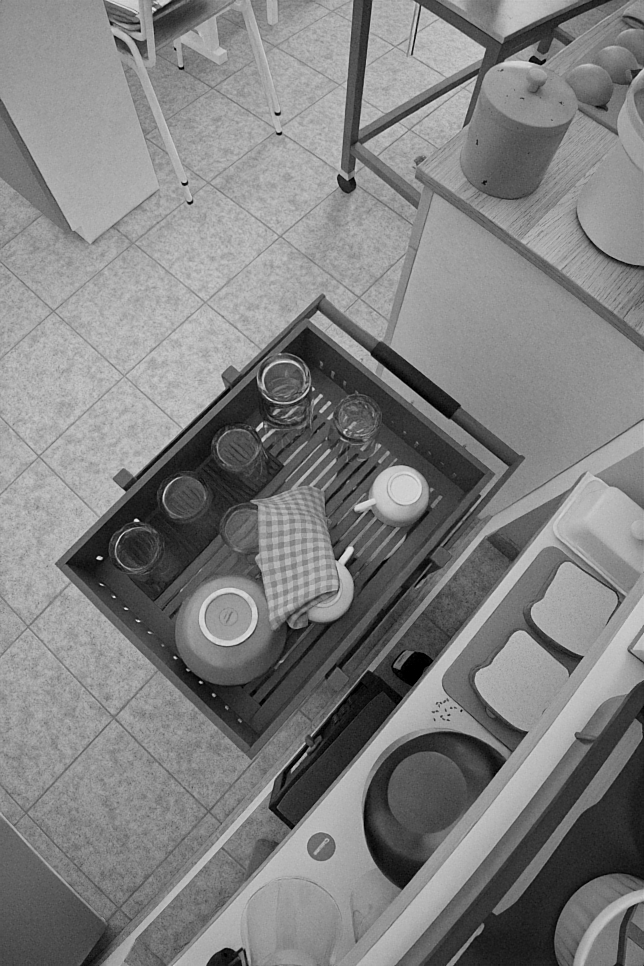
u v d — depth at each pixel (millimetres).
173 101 1849
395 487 750
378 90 1897
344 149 1596
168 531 778
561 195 696
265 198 1749
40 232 1688
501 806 326
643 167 534
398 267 1702
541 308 755
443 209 740
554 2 1009
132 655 1385
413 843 657
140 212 1718
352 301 1664
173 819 1292
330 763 961
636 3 810
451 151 706
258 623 645
